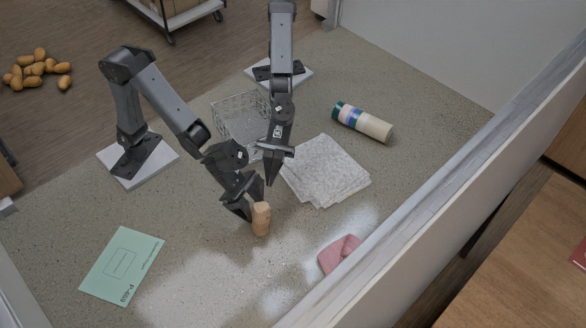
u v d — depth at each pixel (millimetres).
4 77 2705
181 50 3021
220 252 1195
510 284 1015
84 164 1378
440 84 1670
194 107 1554
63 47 3015
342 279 524
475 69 1537
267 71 1654
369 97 1611
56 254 1177
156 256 1182
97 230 1228
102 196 1302
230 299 1111
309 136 1479
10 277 956
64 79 2712
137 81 1029
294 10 1222
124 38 3096
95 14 3283
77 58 2940
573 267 1046
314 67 1715
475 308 977
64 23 3200
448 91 1645
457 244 1049
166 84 1065
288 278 1152
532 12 1294
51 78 2804
